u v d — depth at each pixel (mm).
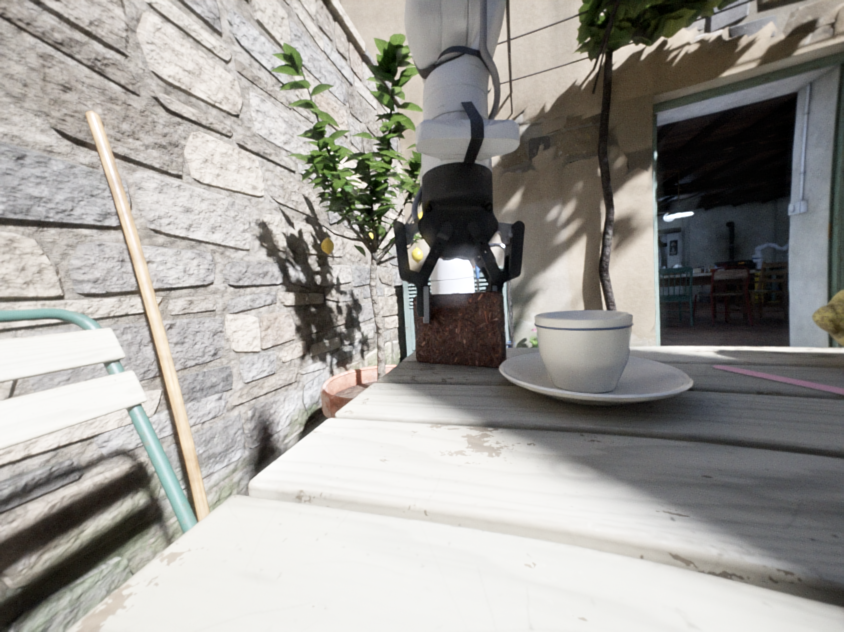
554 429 178
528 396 224
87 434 776
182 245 1002
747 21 2112
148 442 484
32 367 425
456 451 156
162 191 949
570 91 2414
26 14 744
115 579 830
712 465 135
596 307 2460
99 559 811
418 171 1329
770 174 5238
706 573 96
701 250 8311
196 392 1016
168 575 98
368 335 2142
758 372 249
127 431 847
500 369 240
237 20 1244
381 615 81
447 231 311
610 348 199
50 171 745
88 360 471
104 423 803
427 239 322
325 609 83
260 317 1283
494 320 304
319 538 106
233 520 118
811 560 94
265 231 1316
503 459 146
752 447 155
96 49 850
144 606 90
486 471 137
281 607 85
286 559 99
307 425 1515
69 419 424
